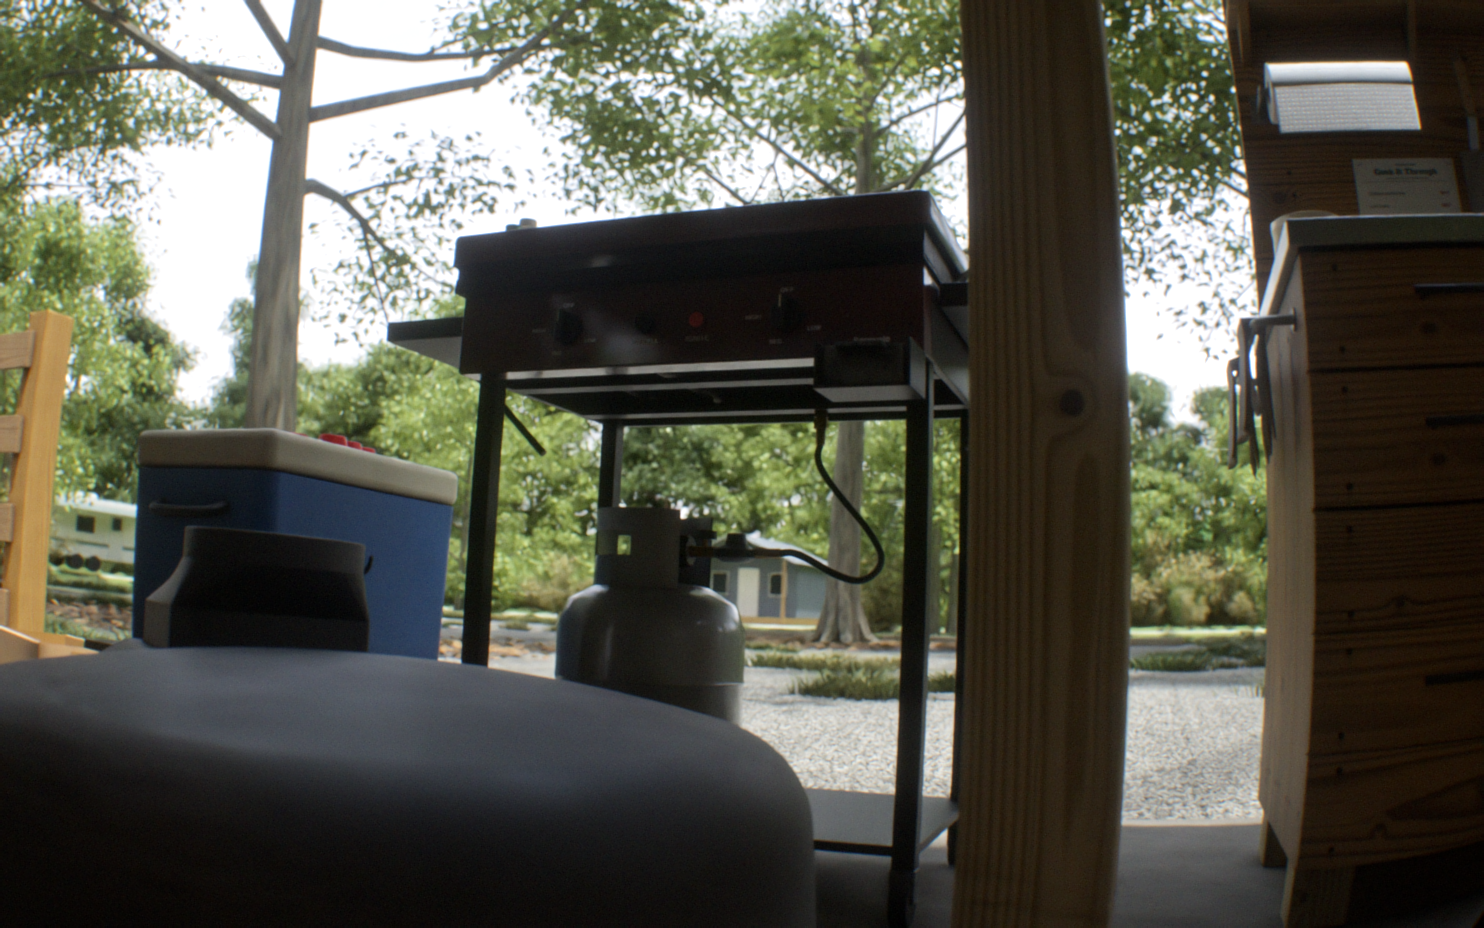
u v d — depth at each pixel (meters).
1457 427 1.158
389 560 2.132
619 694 1.106
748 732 1.071
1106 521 0.924
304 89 9.013
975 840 0.908
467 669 1.046
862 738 3.757
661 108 12.005
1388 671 1.138
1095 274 0.969
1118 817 0.871
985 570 0.955
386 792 0.678
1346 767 1.133
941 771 2.942
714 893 0.768
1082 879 0.866
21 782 0.642
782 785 0.932
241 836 0.625
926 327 1.480
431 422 28.792
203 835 0.620
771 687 6.330
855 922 1.402
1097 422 0.944
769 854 0.839
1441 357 1.182
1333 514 1.204
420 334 1.874
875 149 21.057
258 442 1.853
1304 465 1.299
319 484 1.951
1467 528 1.130
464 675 0.994
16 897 0.613
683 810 0.784
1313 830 1.131
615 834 0.729
